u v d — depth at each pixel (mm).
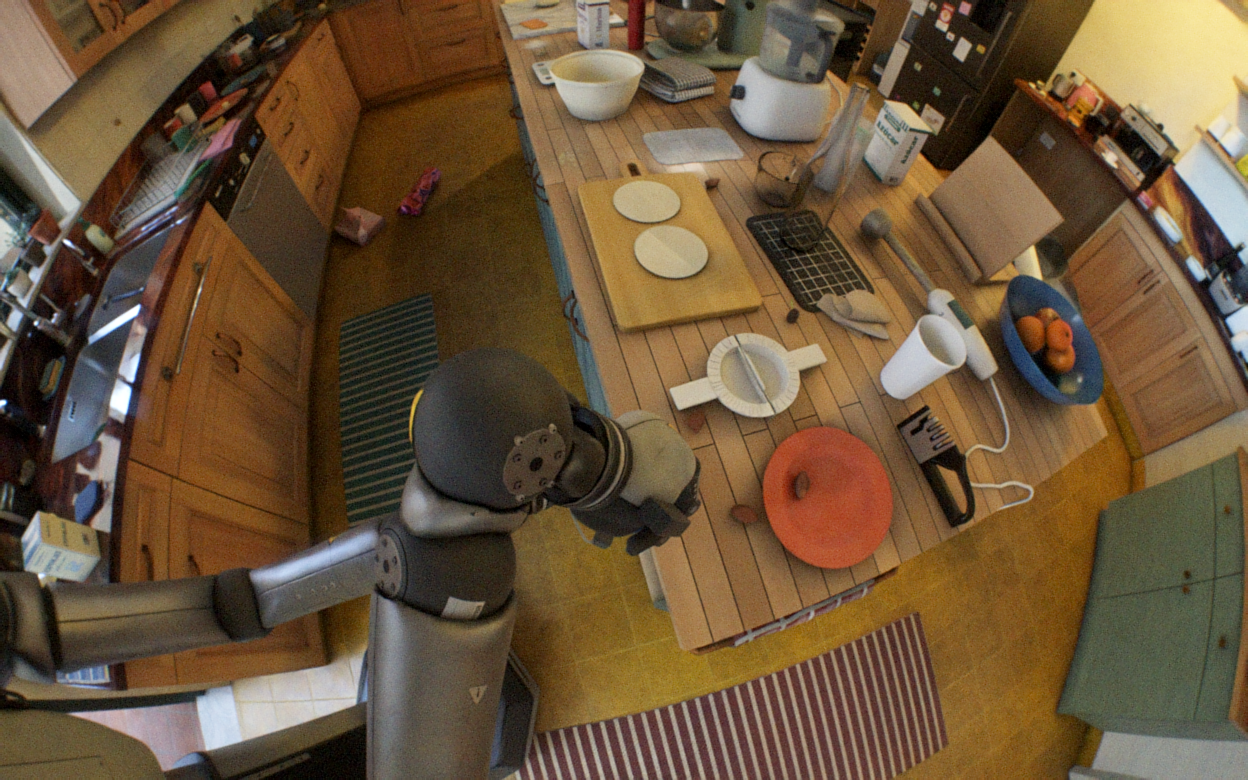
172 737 983
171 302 793
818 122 838
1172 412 1202
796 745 1134
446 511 179
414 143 2310
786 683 1221
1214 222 780
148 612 269
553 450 187
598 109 862
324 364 1670
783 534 530
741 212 778
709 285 682
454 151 2247
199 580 353
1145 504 1088
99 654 204
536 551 1398
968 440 599
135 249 873
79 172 677
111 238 869
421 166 2198
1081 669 1041
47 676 142
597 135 878
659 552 539
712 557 536
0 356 470
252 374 1152
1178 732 508
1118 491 1444
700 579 525
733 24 967
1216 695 384
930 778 1039
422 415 171
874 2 2282
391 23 2007
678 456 282
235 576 392
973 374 649
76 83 530
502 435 168
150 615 270
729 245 719
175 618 296
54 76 352
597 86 787
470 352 186
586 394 1620
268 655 886
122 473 568
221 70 1411
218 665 695
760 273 716
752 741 1148
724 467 582
